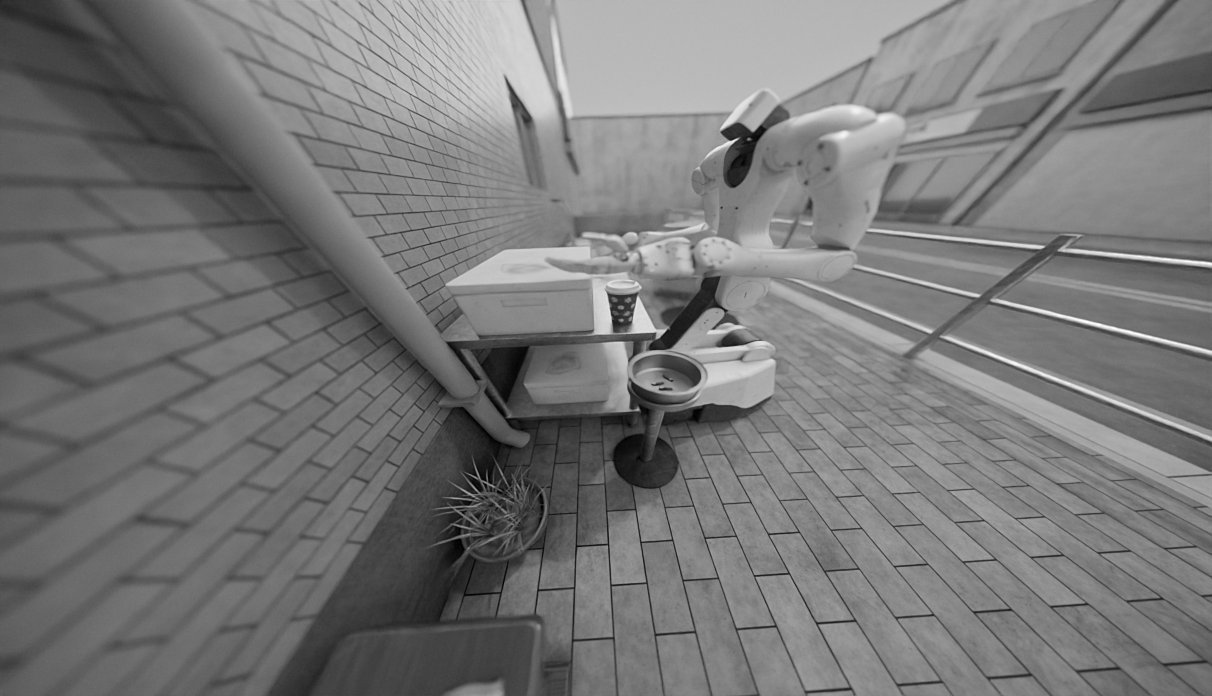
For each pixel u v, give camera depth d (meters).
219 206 0.308
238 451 0.307
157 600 0.245
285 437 0.353
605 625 0.596
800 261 0.516
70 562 0.208
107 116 0.240
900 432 1.047
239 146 0.281
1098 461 0.912
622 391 1.087
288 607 0.341
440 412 0.688
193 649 0.264
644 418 1.156
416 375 0.610
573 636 0.582
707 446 1.016
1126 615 0.585
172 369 0.265
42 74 0.212
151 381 0.252
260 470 0.325
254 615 0.309
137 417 0.243
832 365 1.468
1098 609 0.595
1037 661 0.532
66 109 0.221
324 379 0.408
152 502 0.247
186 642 0.260
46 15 0.216
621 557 0.709
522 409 1.010
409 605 0.529
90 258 0.226
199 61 0.244
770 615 0.602
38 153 0.208
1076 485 0.841
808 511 0.797
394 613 0.493
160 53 0.231
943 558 0.685
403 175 0.622
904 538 0.728
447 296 0.764
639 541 0.740
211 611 0.277
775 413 1.158
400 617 0.506
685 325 0.922
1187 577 0.638
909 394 1.240
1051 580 0.641
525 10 2.337
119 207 0.242
